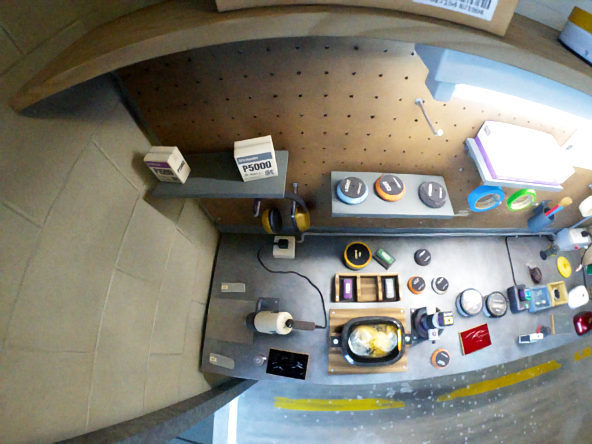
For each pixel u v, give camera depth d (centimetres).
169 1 25.4
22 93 16.6
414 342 79.3
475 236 98.7
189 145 56.6
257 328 70.3
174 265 70.9
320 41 33.7
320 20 14.7
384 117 47.0
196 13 17.4
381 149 55.6
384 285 88.9
